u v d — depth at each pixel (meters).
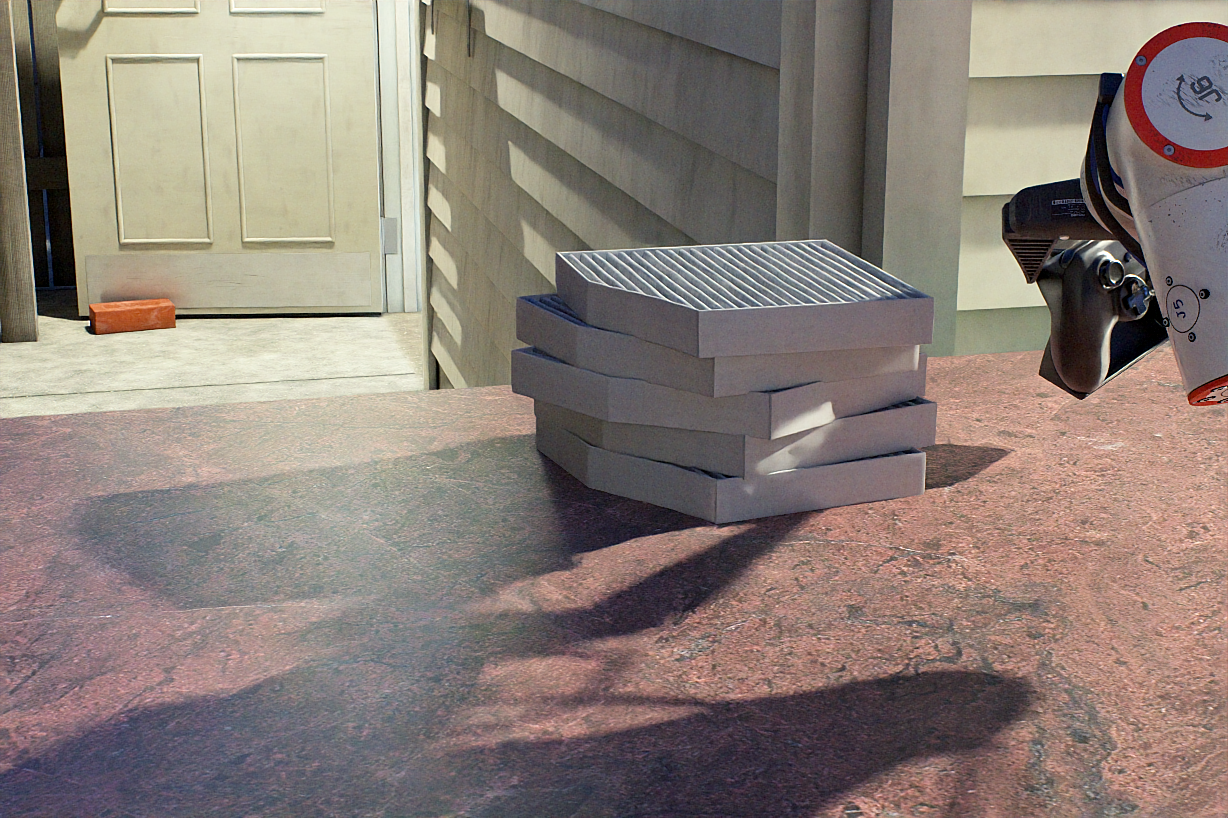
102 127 5.272
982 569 1.159
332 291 5.429
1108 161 1.063
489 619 1.083
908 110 1.780
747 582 1.138
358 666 1.020
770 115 1.998
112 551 1.188
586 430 1.310
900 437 1.291
